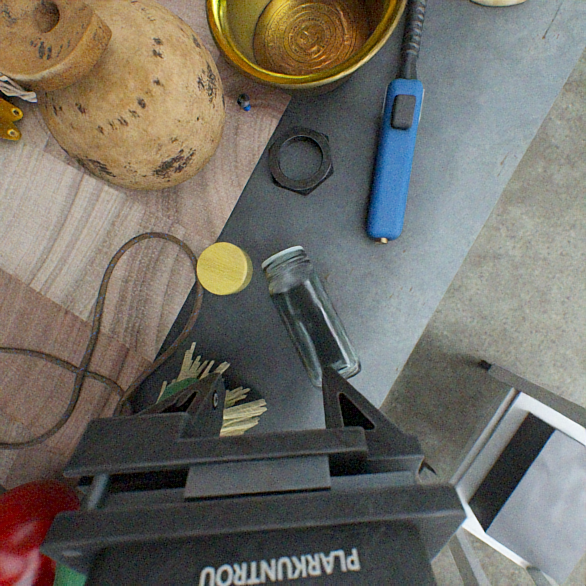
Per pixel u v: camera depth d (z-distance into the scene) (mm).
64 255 265
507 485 730
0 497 215
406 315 227
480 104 223
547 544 696
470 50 224
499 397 842
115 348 257
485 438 823
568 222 993
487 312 1020
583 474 689
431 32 228
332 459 91
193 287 250
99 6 162
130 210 257
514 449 771
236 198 245
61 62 133
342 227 234
